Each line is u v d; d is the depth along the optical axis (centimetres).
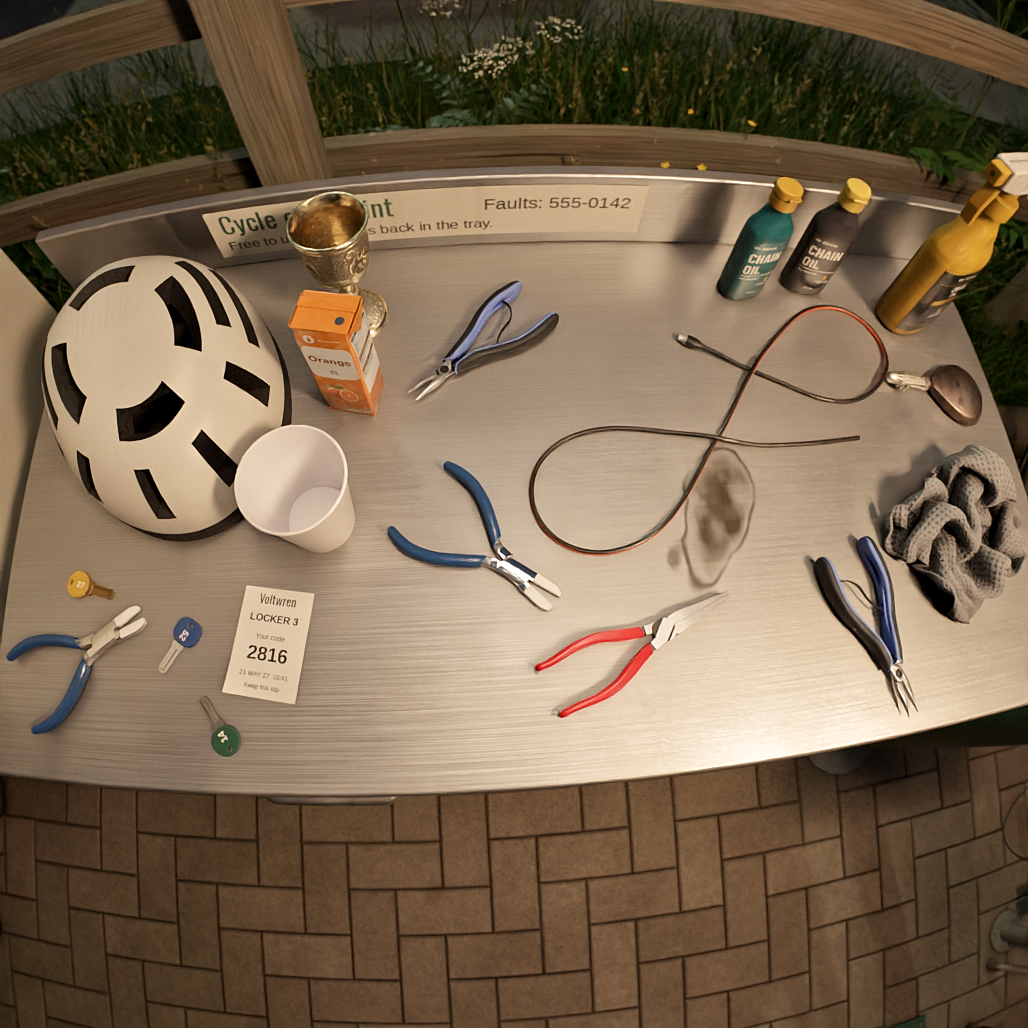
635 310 54.5
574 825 116.7
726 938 108.2
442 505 48.0
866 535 47.1
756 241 47.4
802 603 45.3
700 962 106.2
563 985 105.3
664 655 44.1
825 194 50.2
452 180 49.3
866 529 47.3
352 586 45.8
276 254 55.9
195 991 103.0
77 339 39.7
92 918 107.0
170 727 42.0
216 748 41.2
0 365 52.3
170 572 46.1
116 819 115.1
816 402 51.4
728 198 51.5
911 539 44.5
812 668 43.5
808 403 51.4
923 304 49.1
